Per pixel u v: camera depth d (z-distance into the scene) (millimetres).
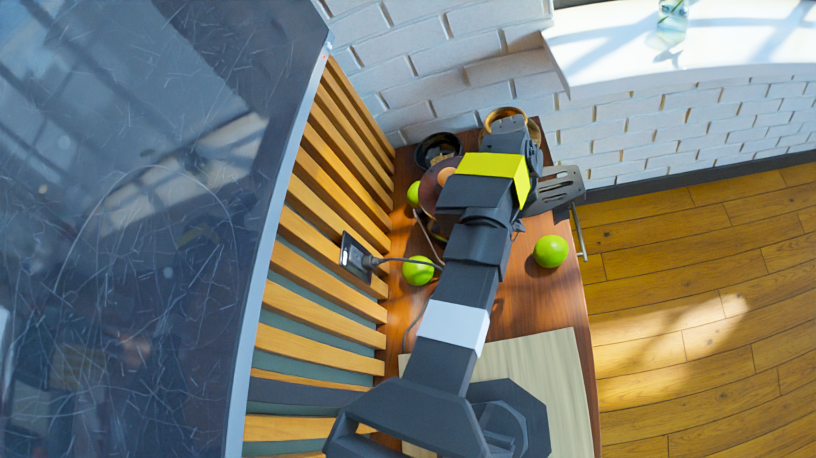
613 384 889
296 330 479
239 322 265
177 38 229
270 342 388
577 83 522
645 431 768
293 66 401
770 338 675
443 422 173
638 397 832
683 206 1040
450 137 841
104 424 131
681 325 870
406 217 830
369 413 190
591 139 937
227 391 233
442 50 709
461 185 291
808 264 674
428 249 762
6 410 74
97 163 163
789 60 337
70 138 143
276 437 352
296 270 466
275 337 399
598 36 559
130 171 188
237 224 284
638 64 488
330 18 646
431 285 716
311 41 452
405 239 799
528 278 639
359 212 684
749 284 796
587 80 516
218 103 276
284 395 367
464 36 681
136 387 162
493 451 352
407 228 812
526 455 462
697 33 463
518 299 627
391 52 718
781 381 584
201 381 213
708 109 741
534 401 503
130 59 186
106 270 162
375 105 863
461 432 167
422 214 682
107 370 146
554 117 865
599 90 524
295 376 417
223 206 271
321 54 474
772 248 790
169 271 210
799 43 332
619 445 784
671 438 715
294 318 461
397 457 179
